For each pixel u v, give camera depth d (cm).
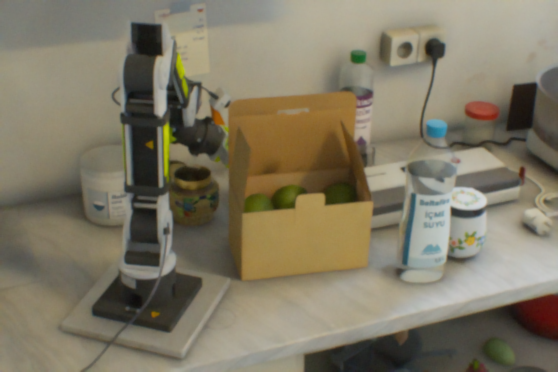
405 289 163.0
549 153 202.0
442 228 159.6
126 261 149.3
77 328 149.2
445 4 203.6
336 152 170.1
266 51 192.1
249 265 162.7
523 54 218.5
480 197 169.5
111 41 178.3
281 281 164.4
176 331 148.7
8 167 182.2
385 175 187.0
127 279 149.4
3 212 183.0
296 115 164.2
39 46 173.4
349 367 192.9
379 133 213.0
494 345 208.1
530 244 176.8
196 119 171.3
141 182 150.4
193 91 164.7
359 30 198.3
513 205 189.8
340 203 166.4
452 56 210.9
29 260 168.4
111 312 150.3
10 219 180.8
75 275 164.7
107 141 187.8
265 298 159.8
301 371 154.8
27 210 184.1
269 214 158.6
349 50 199.7
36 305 156.7
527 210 181.5
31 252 170.6
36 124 180.3
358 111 194.7
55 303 157.3
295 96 162.1
